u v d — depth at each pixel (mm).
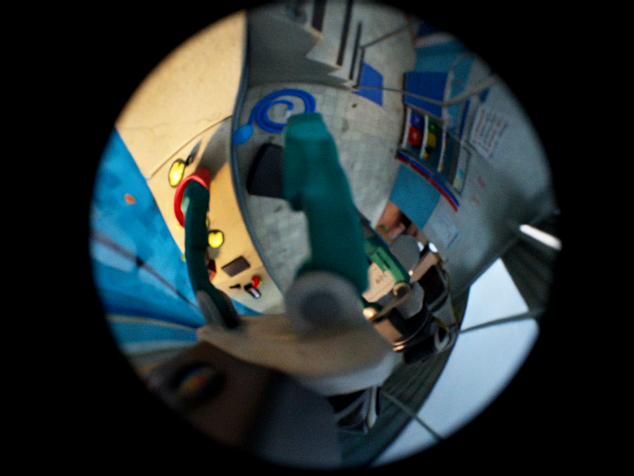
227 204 241
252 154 792
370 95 611
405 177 2175
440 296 200
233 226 292
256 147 765
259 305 766
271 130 689
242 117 415
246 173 885
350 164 1495
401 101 635
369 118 997
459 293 1027
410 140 1414
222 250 309
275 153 721
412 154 1718
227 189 217
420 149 1461
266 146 645
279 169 836
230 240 312
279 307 1039
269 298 763
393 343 85
